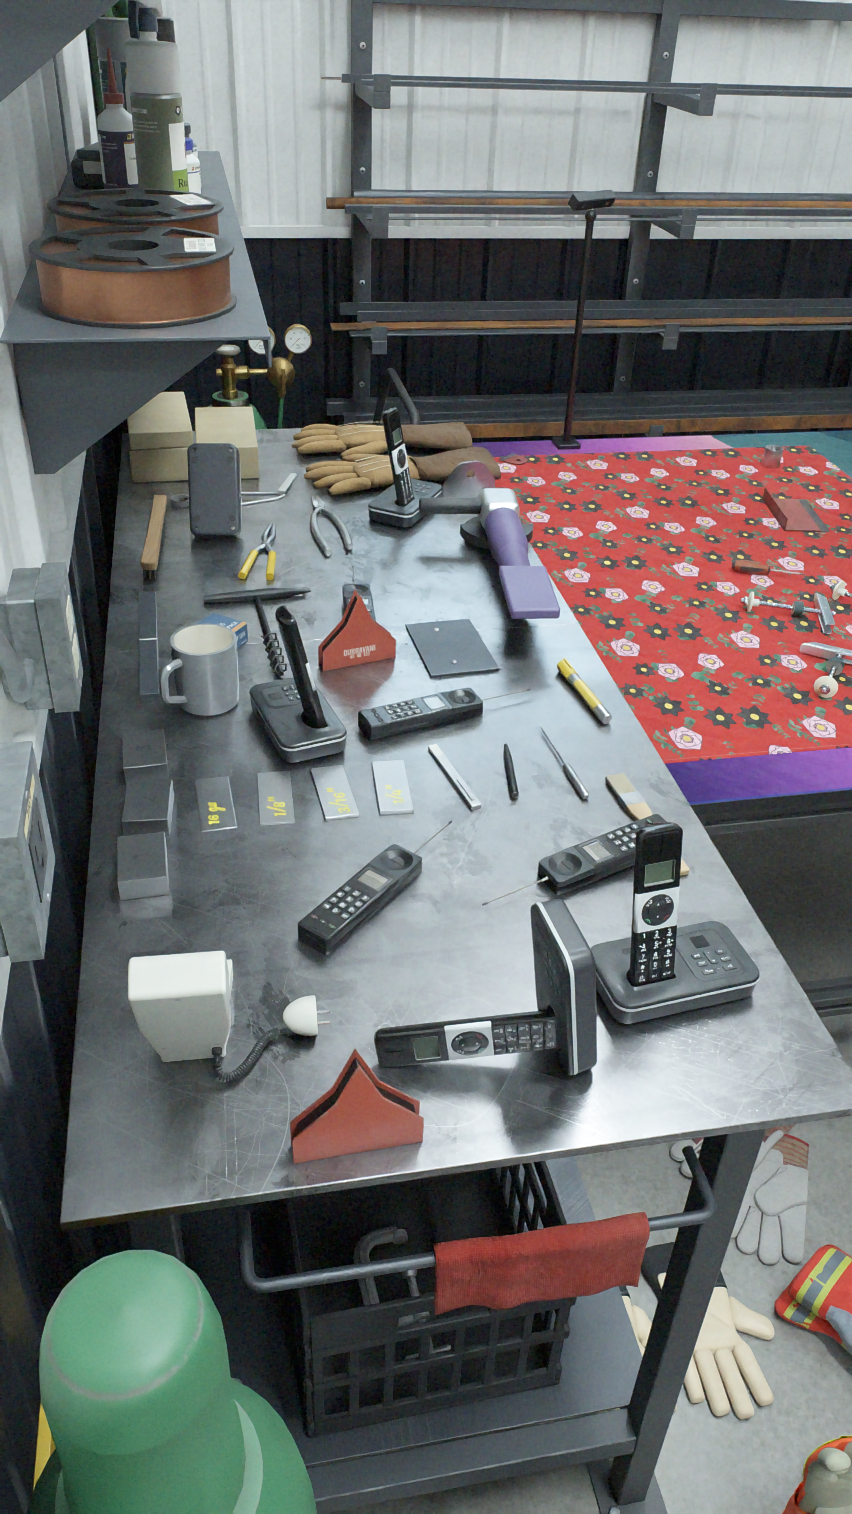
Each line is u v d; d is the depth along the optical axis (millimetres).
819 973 2406
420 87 2971
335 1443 1423
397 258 3210
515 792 1366
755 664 2035
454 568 1878
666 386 3578
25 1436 895
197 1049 1009
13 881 720
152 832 1281
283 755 1404
